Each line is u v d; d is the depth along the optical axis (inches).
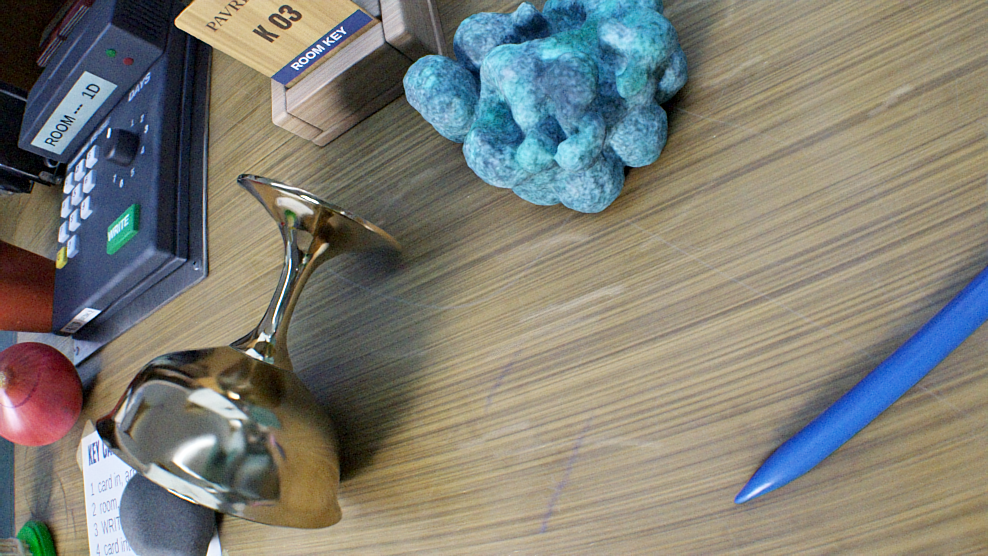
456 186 9.42
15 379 12.28
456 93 7.44
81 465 14.31
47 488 15.44
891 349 5.85
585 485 7.25
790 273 6.61
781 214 6.82
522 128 6.91
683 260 7.32
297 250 8.45
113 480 13.08
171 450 6.49
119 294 13.47
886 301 5.99
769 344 6.55
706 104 7.62
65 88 14.17
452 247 9.18
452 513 8.10
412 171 9.98
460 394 8.49
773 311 6.62
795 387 6.29
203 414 6.74
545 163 6.79
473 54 7.59
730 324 6.84
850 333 6.12
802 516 5.89
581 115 6.42
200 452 6.55
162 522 9.75
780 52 7.24
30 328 16.34
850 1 6.87
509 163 6.87
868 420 5.55
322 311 10.32
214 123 13.92
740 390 6.60
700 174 7.45
